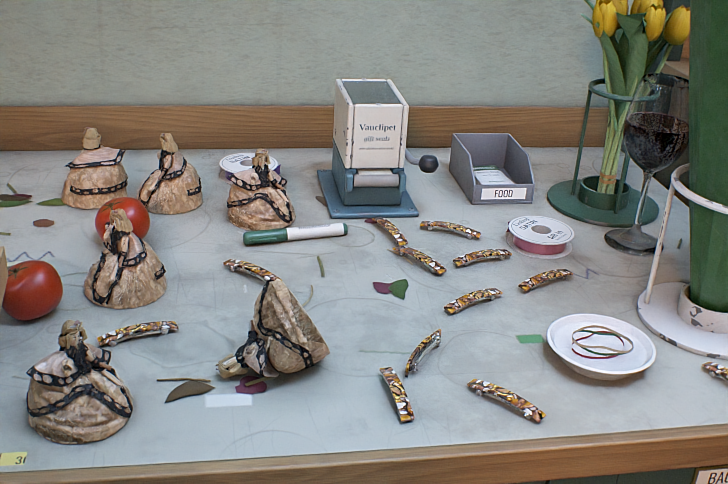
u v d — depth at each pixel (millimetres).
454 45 1353
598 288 1015
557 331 895
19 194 1156
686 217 1219
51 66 1262
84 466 694
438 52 1354
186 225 1104
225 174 1248
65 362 707
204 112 1324
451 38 1347
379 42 1331
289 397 793
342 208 1159
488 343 895
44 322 881
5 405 757
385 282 999
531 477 760
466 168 1235
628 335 898
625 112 1167
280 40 1304
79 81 1279
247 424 755
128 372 813
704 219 885
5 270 813
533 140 1439
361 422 767
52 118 1287
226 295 952
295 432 749
